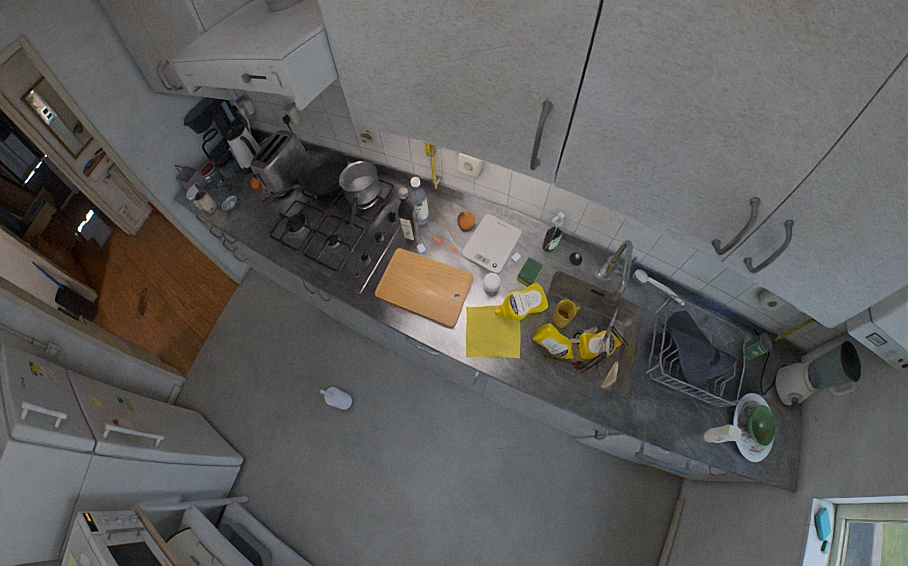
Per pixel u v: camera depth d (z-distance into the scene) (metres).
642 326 1.080
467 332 1.072
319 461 1.640
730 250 0.522
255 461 1.606
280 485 1.556
